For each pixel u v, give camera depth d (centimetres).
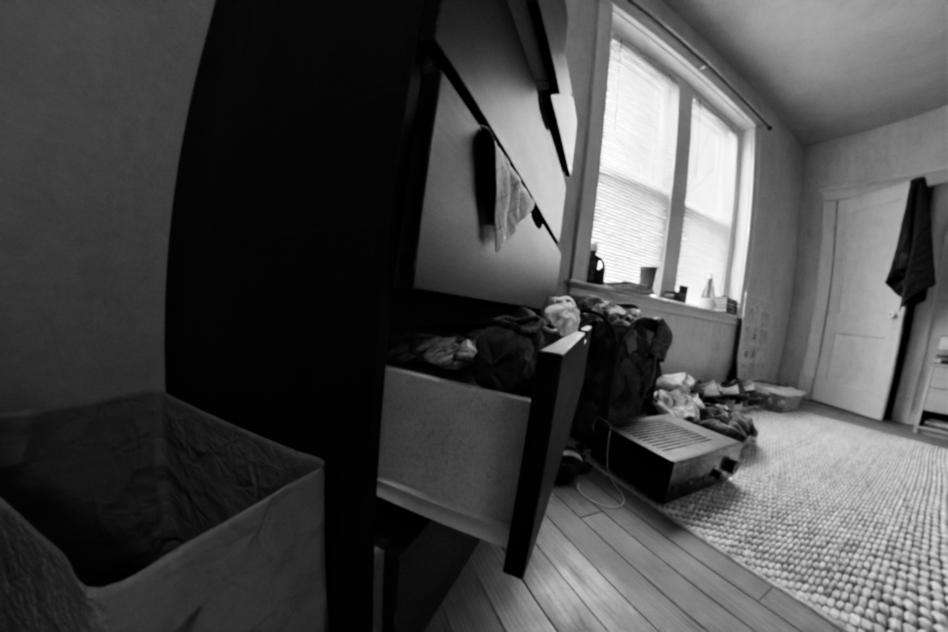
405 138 25.9
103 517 27.8
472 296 36.9
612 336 124.0
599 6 142.4
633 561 61.1
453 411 27.6
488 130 33.5
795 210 270.3
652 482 84.9
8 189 26.9
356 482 28.4
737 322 226.6
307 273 29.7
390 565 27.4
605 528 72.3
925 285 166.2
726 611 46.3
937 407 154.5
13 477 21.5
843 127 222.6
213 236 36.4
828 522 70.9
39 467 22.8
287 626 22.5
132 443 31.6
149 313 43.4
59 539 24.2
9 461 21.3
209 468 32.2
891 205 194.0
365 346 27.3
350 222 27.5
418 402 28.9
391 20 25.5
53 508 23.8
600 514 78.0
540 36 44.2
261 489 29.8
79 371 34.6
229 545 17.5
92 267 35.0
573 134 91.2
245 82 34.0
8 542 13.7
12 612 14.0
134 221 39.3
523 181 53.5
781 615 43.6
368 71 26.5
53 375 31.8
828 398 240.6
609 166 178.6
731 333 234.4
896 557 55.4
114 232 37.0
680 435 101.1
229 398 36.0
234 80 35.0
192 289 38.8
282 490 22.1
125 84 33.9
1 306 27.4
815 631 39.7
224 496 31.8
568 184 150.7
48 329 31.1
